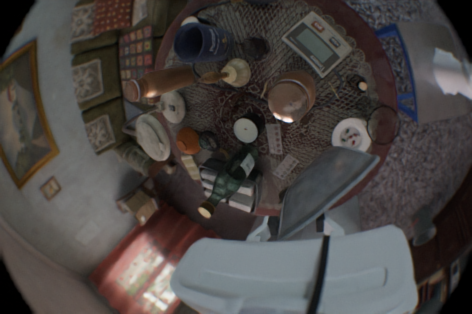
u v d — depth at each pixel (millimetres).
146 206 2119
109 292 1403
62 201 1051
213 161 605
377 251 68
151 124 334
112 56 894
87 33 557
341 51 235
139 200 2088
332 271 75
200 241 147
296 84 172
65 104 858
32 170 593
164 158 384
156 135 340
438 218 592
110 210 1914
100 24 572
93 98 948
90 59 731
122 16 625
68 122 967
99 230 1728
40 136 652
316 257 92
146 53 843
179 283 92
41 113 593
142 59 886
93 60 758
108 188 1796
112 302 1241
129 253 2071
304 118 391
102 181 1663
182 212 3040
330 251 91
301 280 81
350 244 87
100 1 415
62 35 433
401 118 680
